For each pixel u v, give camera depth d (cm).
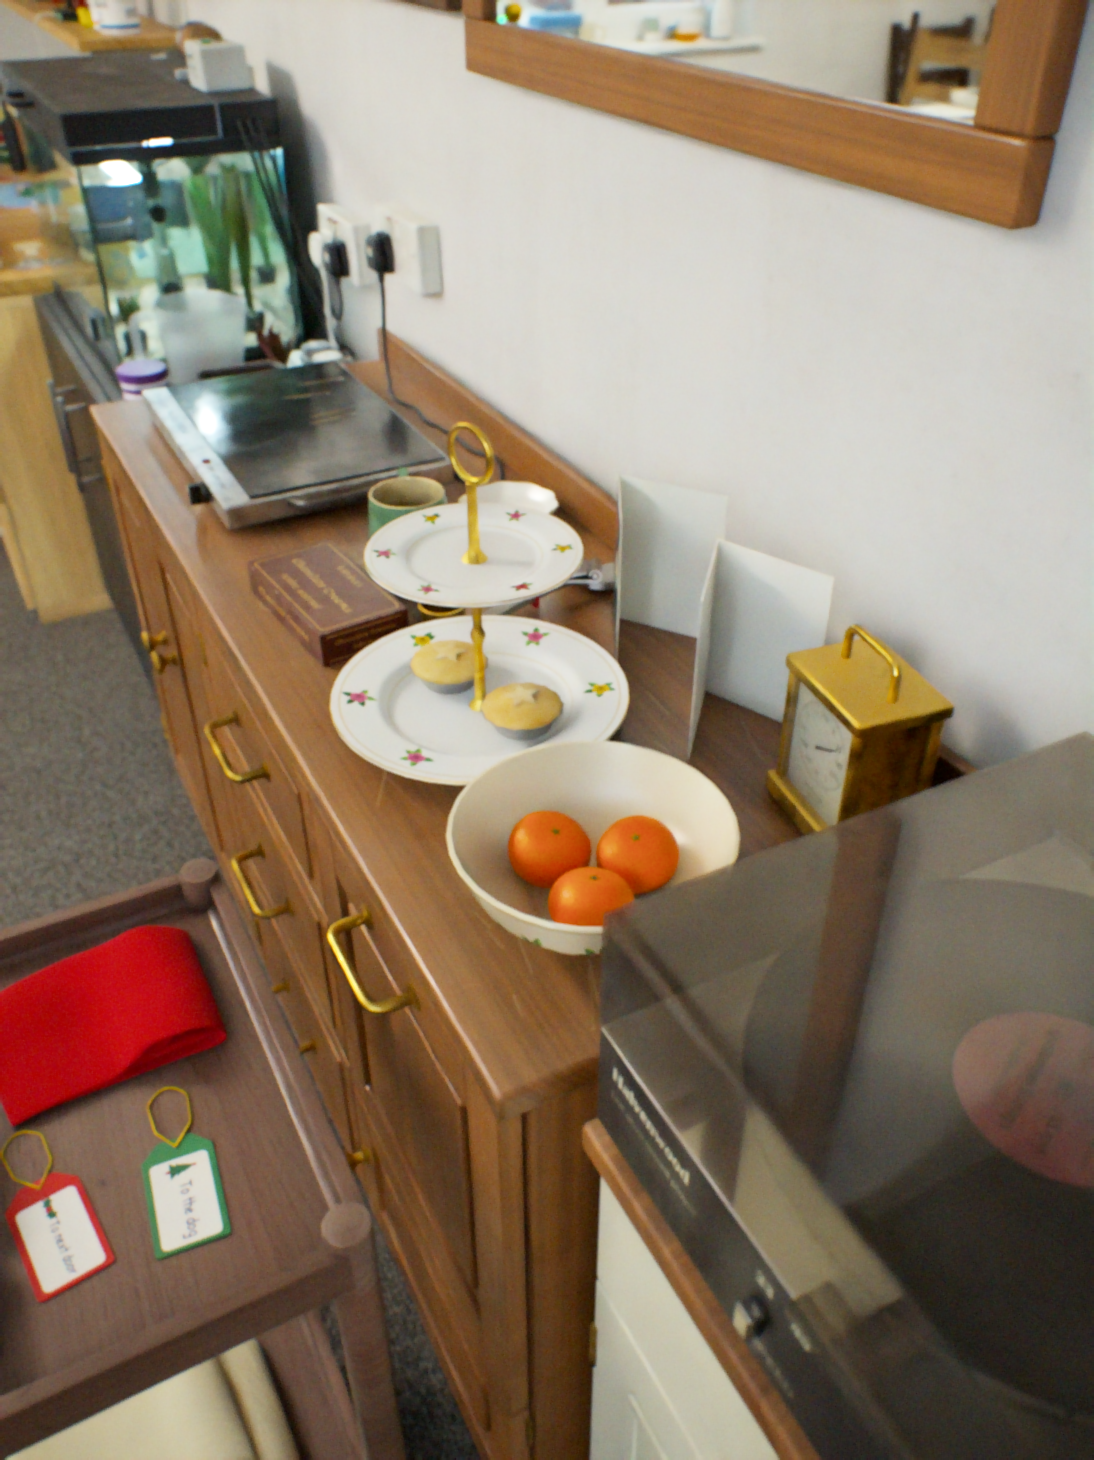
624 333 120.8
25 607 279.3
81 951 93.4
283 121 197.9
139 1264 72.5
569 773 88.6
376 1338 76.7
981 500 84.4
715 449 111.9
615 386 125.2
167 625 154.5
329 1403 122.4
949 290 81.9
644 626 115.6
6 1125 80.6
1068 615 80.3
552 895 78.8
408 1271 121.9
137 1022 84.3
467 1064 75.3
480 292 148.3
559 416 138.4
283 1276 69.5
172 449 151.1
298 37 180.9
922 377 86.2
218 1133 79.9
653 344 116.6
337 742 100.3
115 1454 117.8
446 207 150.5
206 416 149.7
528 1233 81.9
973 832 89.4
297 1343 127.3
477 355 154.3
